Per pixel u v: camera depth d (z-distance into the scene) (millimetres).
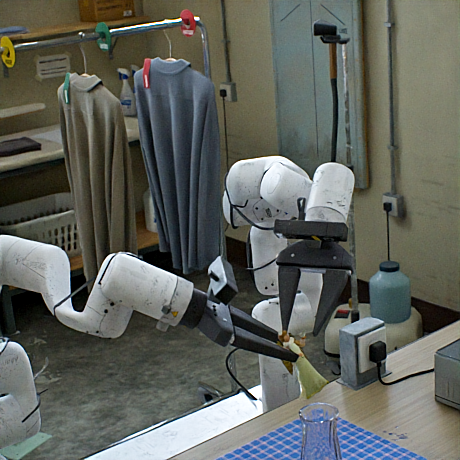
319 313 1620
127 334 4777
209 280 5398
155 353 4543
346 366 2130
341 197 1721
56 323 4980
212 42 5246
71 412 4054
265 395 2328
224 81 5250
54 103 5443
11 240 1687
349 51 4379
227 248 5619
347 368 2129
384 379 2152
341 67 4444
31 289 1660
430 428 1938
